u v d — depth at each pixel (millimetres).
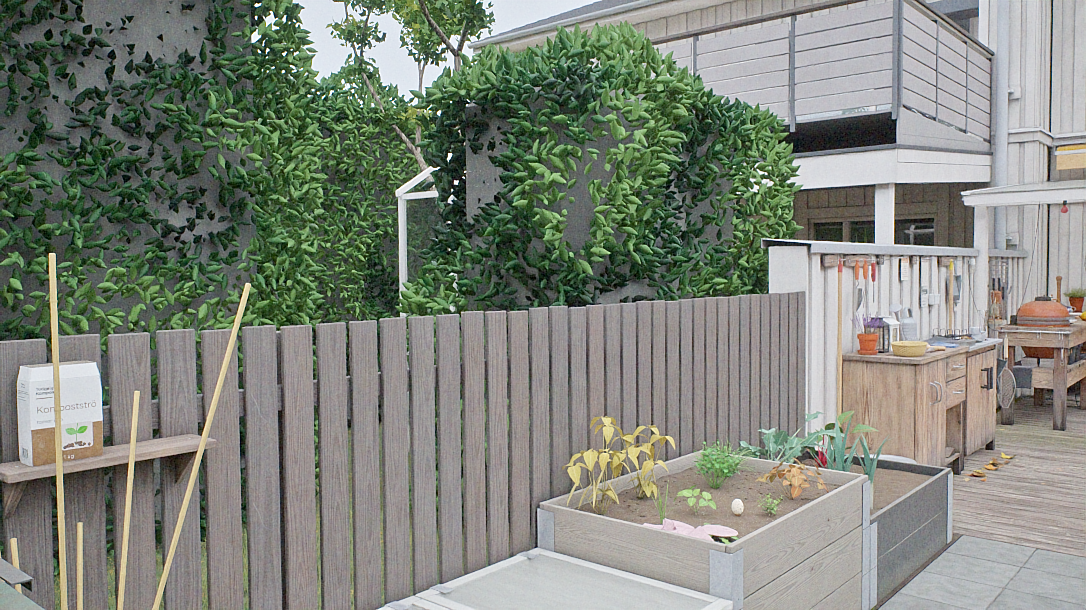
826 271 5280
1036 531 4672
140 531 2097
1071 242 9670
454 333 2886
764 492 3550
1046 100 9538
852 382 5397
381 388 2672
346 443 2559
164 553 2149
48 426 1843
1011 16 9299
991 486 5627
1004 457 6397
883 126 8041
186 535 2187
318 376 2489
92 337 2003
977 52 9121
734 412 4398
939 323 7078
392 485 2696
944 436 5568
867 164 7252
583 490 3208
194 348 2192
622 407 3651
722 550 2702
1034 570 4080
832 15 7521
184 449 2043
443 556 2869
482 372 2992
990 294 8313
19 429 1862
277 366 2438
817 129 8178
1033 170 9218
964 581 3947
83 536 1997
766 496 3488
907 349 5225
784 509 3281
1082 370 8182
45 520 1934
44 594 1936
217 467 2247
